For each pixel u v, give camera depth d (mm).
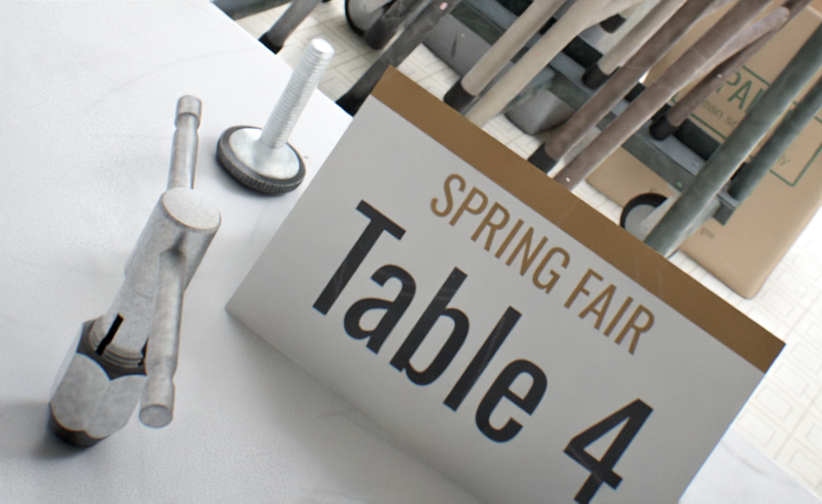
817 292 2236
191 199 328
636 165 2136
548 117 2195
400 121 407
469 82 1607
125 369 337
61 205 412
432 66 2226
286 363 404
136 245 329
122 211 422
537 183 402
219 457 367
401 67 2180
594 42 2122
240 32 528
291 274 408
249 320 409
